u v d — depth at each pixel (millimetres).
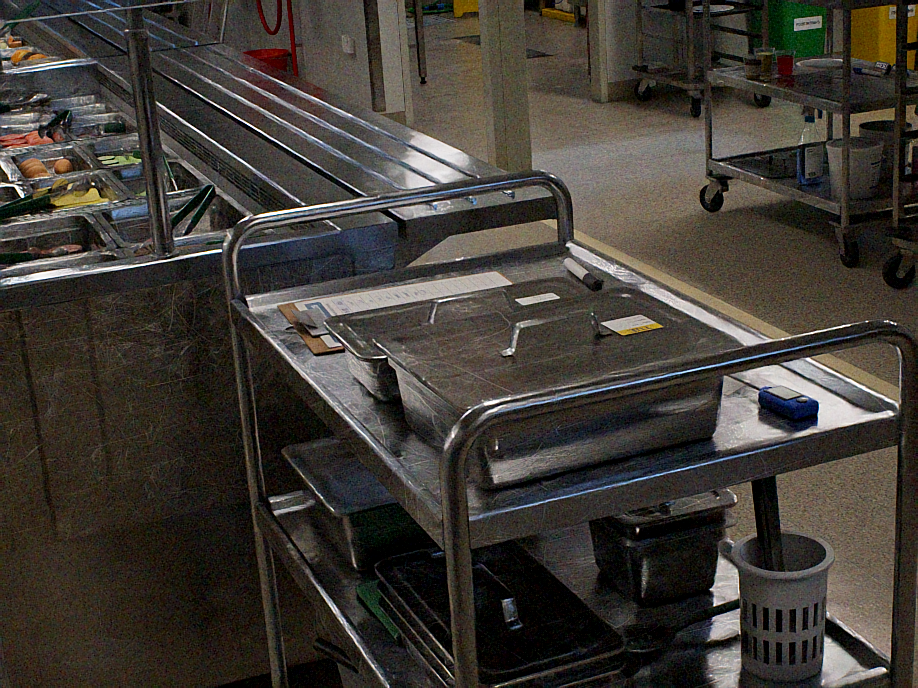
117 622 2629
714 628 1899
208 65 4173
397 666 1865
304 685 2831
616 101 7907
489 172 2759
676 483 1568
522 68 5894
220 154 3136
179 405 2434
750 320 4570
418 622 1744
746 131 7035
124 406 2401
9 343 2308
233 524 2659
